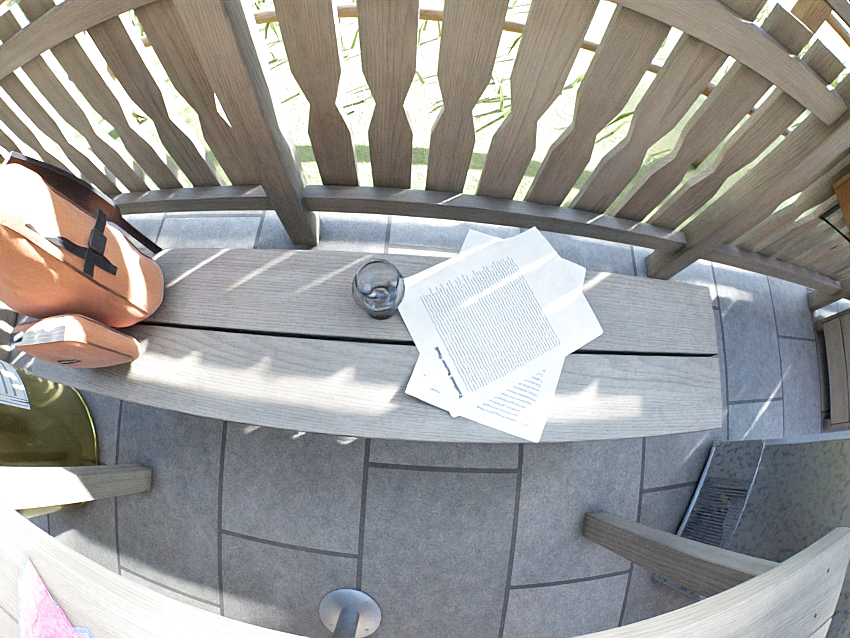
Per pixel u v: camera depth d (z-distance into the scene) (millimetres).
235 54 431
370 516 883
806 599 174
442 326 562
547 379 546
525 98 574
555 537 875
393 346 552
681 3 285
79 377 510
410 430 520
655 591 812
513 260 597
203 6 336
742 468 742
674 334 574
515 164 757
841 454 412
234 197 866
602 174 740
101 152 678
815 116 362
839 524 323
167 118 613
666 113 525
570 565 850
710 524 739
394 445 938
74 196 358
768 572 218
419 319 563
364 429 518
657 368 556
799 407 983
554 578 840
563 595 823
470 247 606
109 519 811
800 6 403
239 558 825
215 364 533
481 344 557
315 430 515
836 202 538
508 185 834
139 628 173
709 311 590
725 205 708
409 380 540
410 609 810
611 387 545
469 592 828
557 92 547
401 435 518
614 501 903
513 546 868
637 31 385
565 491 912
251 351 542
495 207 876
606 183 768
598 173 740
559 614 804
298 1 401
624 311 581
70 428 760
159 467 879
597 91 524
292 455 918
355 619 748
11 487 357
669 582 736
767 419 971
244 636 196
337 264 584
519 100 581
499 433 523
